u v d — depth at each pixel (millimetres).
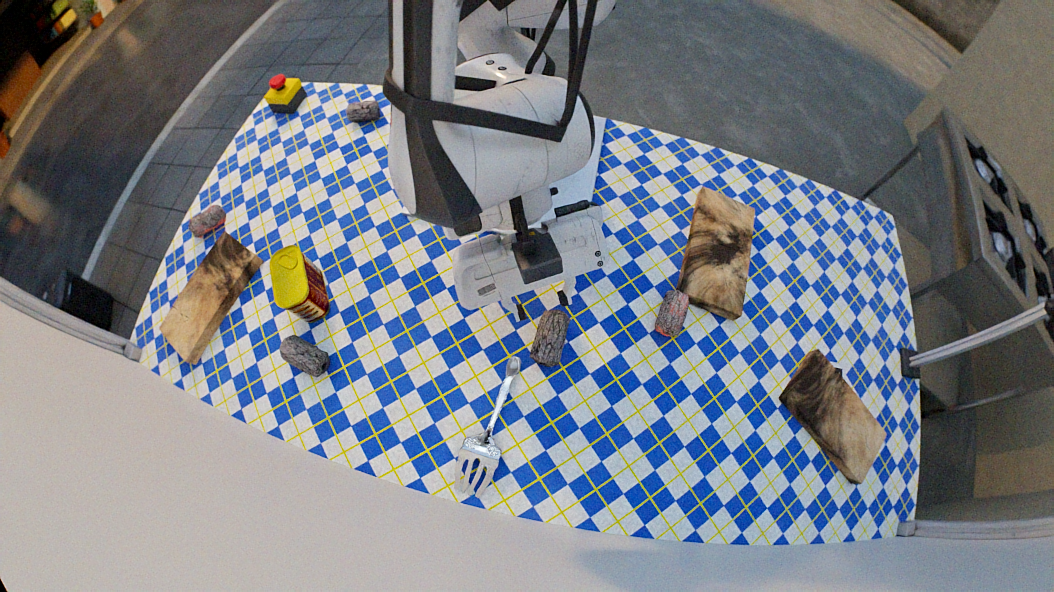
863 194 1475
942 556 251
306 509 257
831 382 522
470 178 262
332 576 167
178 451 237
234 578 119
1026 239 692
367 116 695
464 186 262
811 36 2508
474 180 265
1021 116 953
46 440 99
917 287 893
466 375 539
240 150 689
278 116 727
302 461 410
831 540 448
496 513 461
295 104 723
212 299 529
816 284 622
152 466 180
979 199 711
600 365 553
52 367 194
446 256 608
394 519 317
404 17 175
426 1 166
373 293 579
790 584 266
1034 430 800
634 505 479
